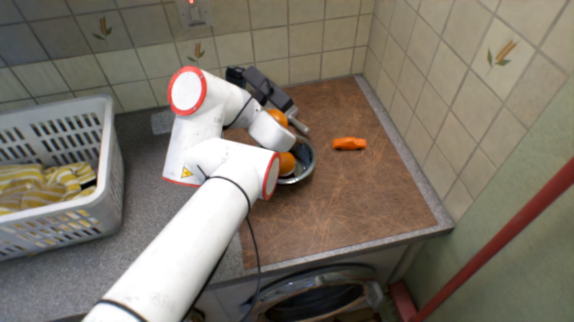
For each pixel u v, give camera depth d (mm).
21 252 766
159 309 310
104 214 723
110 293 314
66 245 796
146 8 868
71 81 973
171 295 325
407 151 964
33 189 802
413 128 924
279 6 944
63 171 807
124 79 1007
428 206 846
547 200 484
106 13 854
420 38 810
